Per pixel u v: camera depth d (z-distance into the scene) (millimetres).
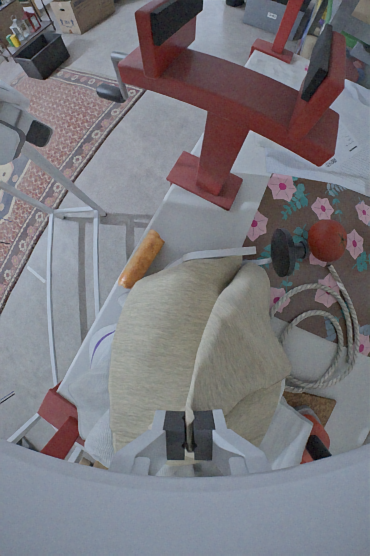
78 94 1371
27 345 909
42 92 1410
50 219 972
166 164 1182
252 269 230
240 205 313
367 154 336
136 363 151
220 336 125
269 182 322
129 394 133
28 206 1129
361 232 294
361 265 278
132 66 145
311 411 204
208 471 119
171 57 134
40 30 1585
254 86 136
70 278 1017
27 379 851
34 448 719
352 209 306
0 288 991
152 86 155
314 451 146
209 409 85
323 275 278
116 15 1755
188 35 135
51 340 808
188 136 1233
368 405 209
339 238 239
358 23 296
